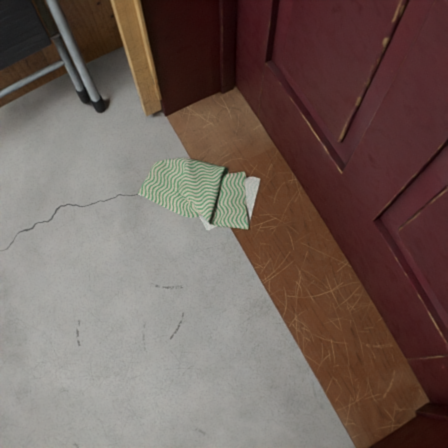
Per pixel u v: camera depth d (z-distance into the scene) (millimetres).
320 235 1027
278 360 956
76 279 1007
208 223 1039
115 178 1073
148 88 988
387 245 779
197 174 1042
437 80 466
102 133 1107
